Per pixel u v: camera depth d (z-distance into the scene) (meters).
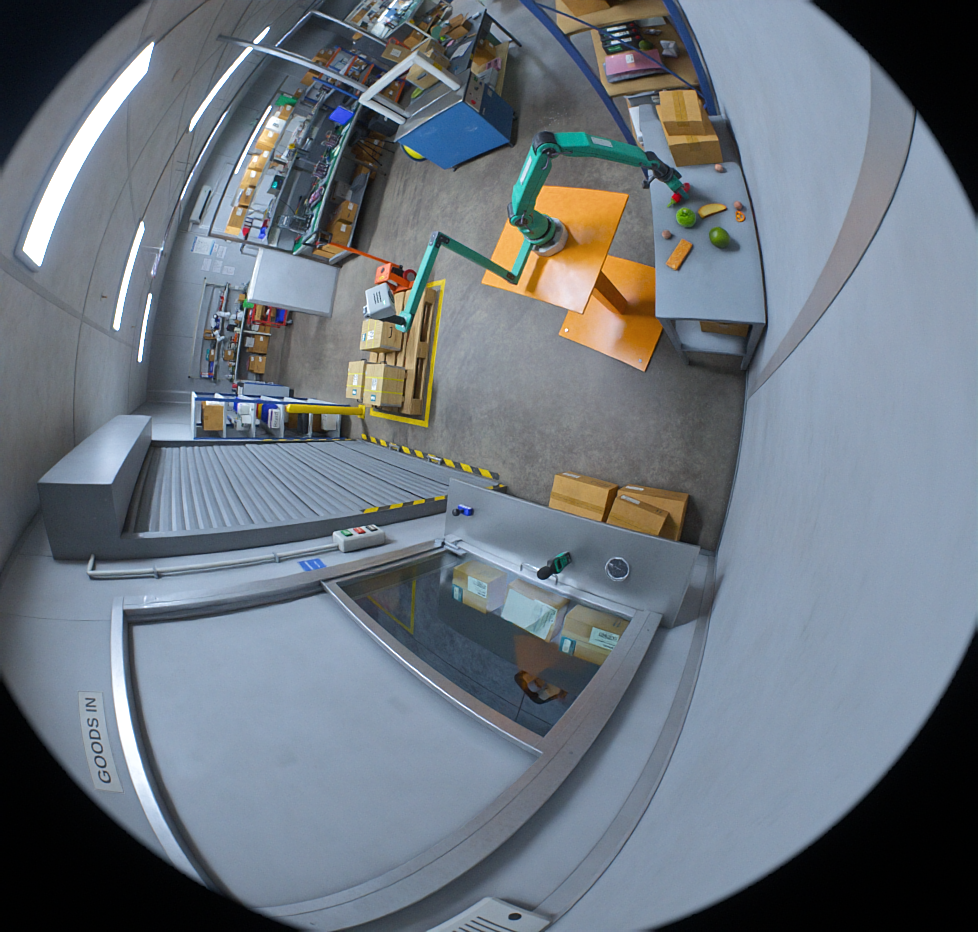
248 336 6.965
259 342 6.781
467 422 2.741
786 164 0.256
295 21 2.758
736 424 1.482
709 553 1.496
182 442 2.314
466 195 2.818
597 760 0.412
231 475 1.846
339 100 3.507
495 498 1.391
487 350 2.621
